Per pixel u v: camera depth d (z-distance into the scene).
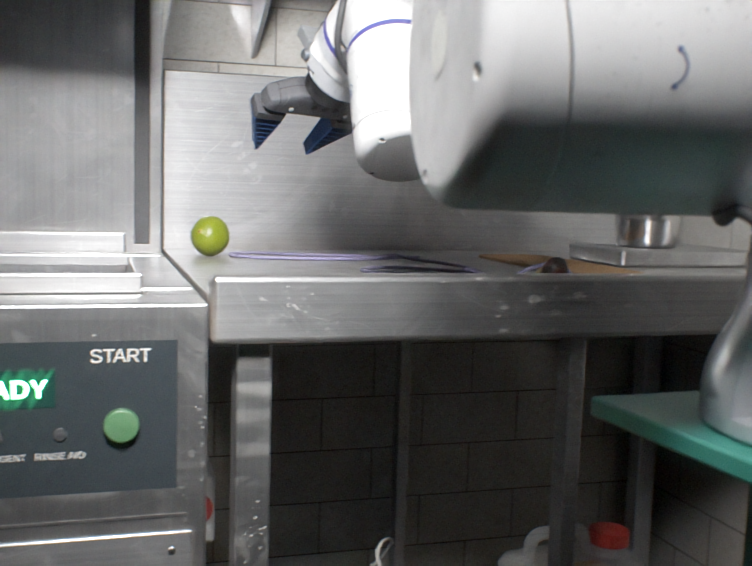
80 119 1.453
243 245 1.594
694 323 1.079
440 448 1.777
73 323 0.868
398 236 1.671
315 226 1.626
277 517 1.700
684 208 0.436
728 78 0.377
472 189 0.406
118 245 1.456
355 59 0.944
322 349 1.687
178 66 1.558
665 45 0.369
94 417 0.883
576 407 1.082
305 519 1.716
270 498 1.692
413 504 1.774
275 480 1.691
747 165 0.404
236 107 1.563
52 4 1.422
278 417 1.678
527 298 1.015
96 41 1.446
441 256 1.546
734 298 1.091
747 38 0.374
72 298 0.906
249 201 1.588
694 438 0.480
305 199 1.615
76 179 1.462
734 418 0.477
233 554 0.986
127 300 0.903
